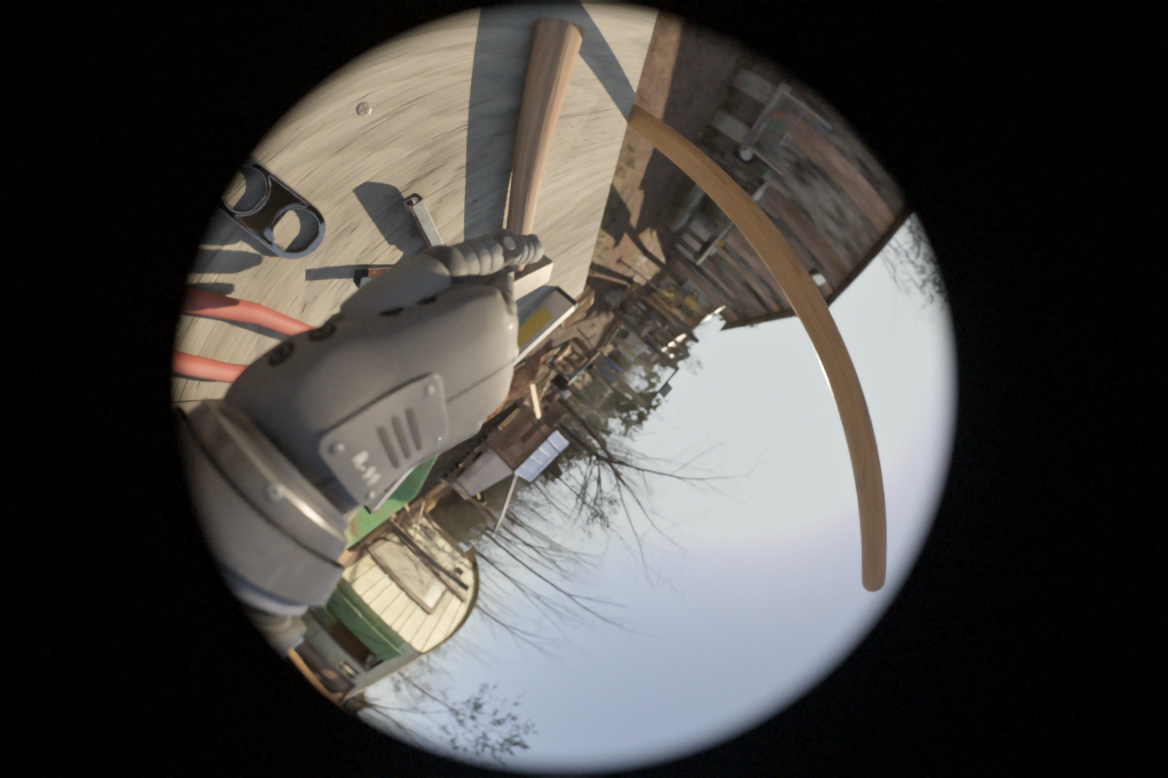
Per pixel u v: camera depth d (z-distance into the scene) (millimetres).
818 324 136
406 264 67
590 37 73
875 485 109
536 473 5407
